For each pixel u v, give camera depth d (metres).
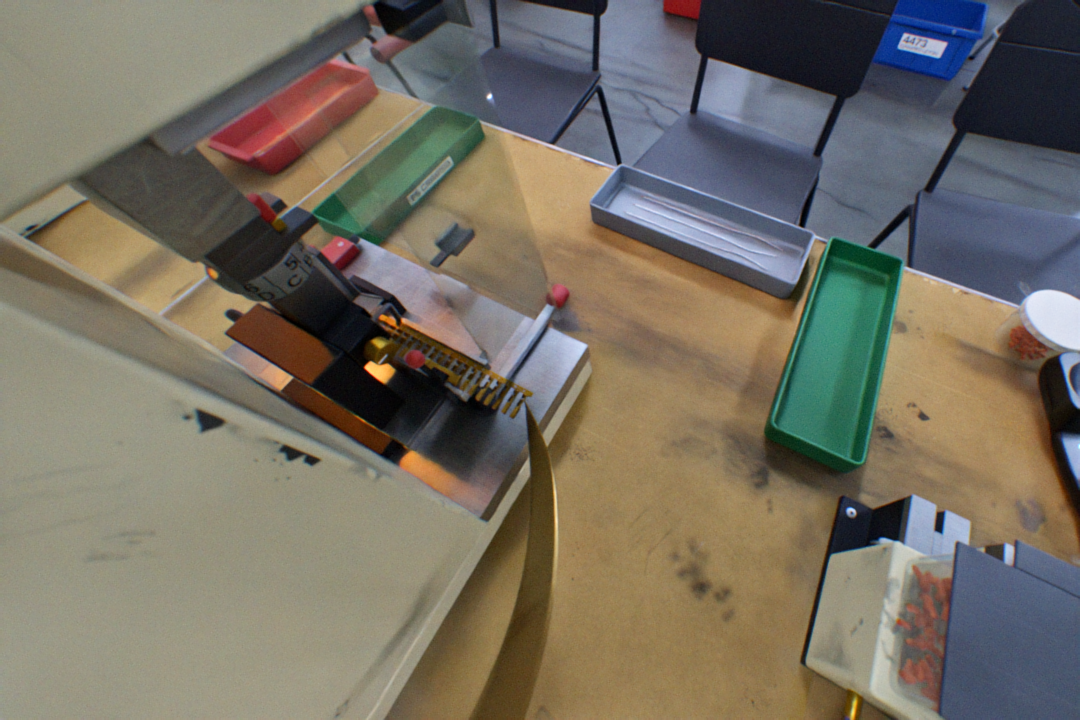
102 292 0.273
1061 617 0.205
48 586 0.114
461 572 0.355
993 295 0.863
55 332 0.098
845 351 0.483
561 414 0.434
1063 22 0.761
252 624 0.180
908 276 0.539
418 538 0.274
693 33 2.325
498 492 0.363
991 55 0.825
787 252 0.559
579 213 0.605
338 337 0.315
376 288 0.422
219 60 0.141
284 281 0.277
